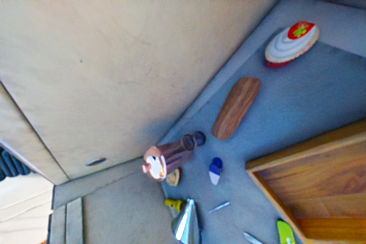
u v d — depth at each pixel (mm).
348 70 142
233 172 266
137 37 120
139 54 137
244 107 206
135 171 519
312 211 167
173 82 218
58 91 123
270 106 204
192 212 330
